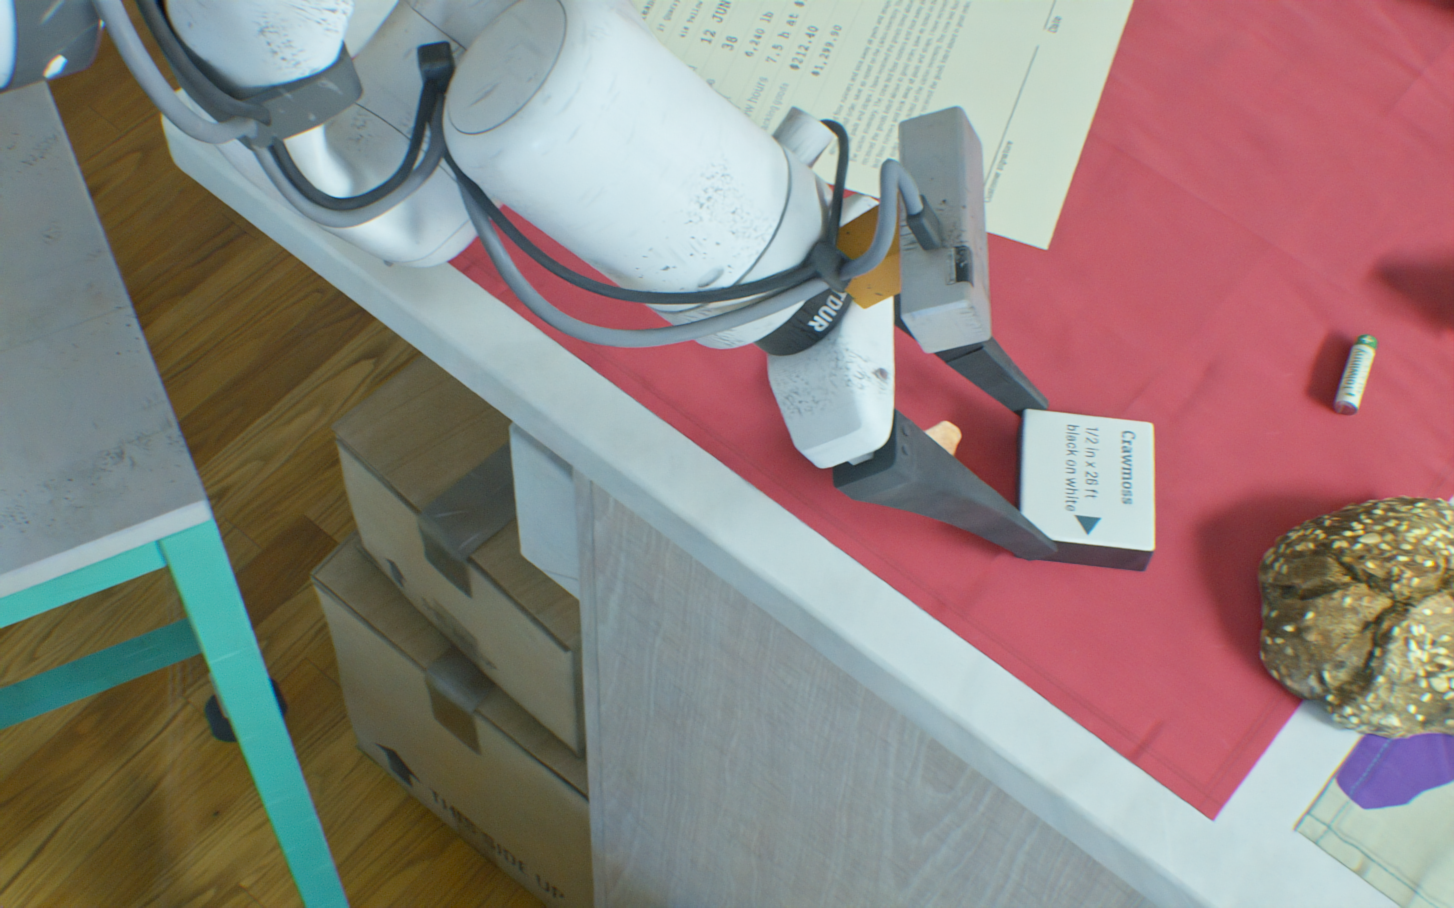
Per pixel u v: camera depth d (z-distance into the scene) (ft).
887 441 2.439
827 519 2.823
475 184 2.209
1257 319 3.044
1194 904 2.544
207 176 3.198
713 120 2.180
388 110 2.274
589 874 5.110
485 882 5.628
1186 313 3.045
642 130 2.102
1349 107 3.298
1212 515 2.847
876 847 3.373
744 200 2.210
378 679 5.192
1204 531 2.832
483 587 4.406
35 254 3.124
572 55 2.054
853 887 3.573
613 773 4.068
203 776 5.772
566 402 2.920
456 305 3.010
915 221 2.226
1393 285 3.091
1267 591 2.732
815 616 2.747
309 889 4.134
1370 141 3.257
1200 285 3.076
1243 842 2.576
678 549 3.114
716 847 3.938
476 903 5.593
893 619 2.742
